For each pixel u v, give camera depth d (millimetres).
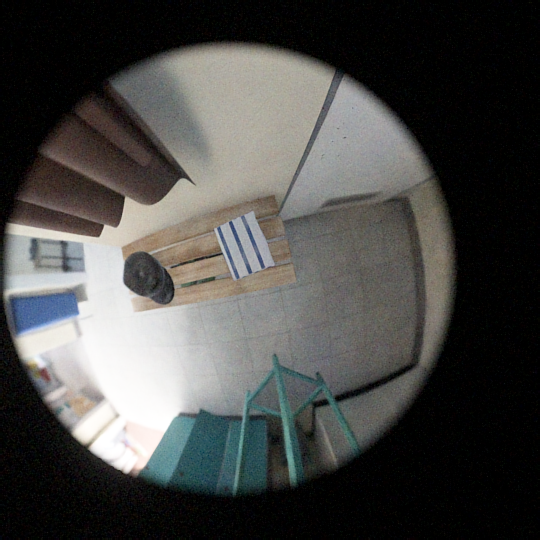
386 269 724
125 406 1215
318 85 104
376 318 744
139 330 1080
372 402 556
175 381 1037
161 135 165
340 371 795
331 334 811
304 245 834
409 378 525
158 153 167
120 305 1113
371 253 747
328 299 813
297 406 855
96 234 267
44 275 754
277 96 129
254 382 913
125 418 1248
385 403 491
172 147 195
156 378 1075
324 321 820
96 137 85
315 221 815
